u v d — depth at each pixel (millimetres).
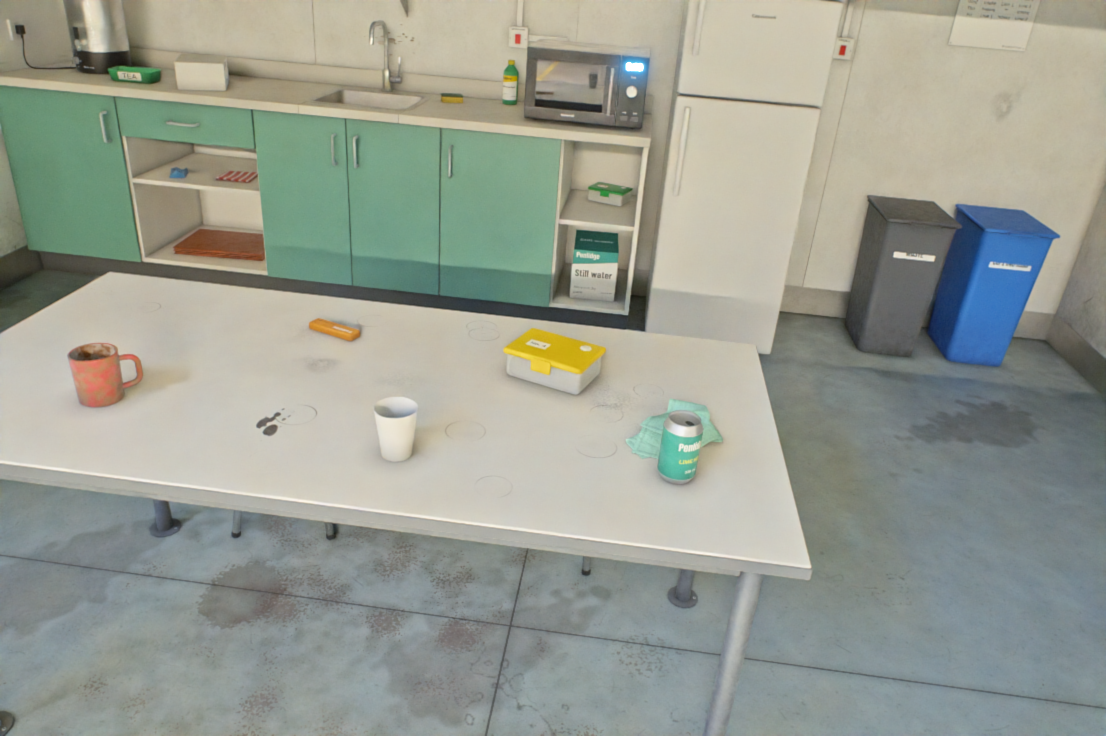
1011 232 3405
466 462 1402
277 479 1320
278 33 3822
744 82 3085
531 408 1584
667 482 1392
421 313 1952
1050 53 3498
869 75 3616
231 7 3795
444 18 3711
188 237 3974
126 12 3858
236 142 3473
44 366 1593
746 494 1378
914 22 3504
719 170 3238
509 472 1385
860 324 3751
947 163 3741
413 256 3610
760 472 1441
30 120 3533
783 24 2983
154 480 1294
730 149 3198
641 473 1411
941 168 3754
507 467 1398
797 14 2963
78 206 3687
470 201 3471
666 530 1274
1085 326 3725
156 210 3835
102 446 1366
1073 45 3475
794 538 1280
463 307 3768
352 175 3479
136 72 3499
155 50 3903
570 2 3622
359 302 1984
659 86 3735
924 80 3600
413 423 1369
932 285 3573
